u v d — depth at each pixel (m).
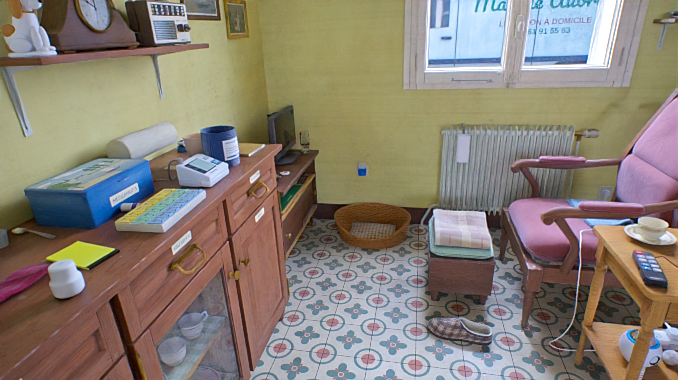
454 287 1.961
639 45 2.161
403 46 2.405
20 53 0.918
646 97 2.248
